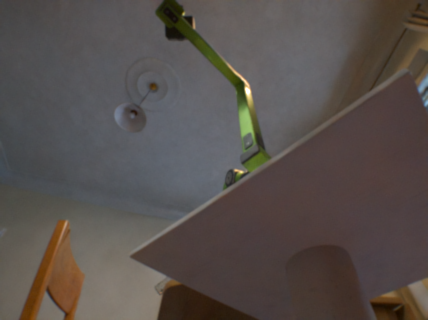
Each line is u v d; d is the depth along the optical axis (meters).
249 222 0.369
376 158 0.294
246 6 2.315
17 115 3.057
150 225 3.773
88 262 3.047
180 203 3.991
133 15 2.370
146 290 2.972
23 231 3.102
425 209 0.350
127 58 2.630
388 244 0.404
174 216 4.021
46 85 2.811
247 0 2.283
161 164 3.513
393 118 0.261
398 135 0.273
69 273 0.786
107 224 3.579
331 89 2.801
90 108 2.996
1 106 2.975
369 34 2.424
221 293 0.515
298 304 0.364
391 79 0.241
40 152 3.422
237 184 0.329
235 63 2.653
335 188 0.325
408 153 0.288
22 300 2.464
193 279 0.480
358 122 0.265
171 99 2.906
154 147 3.338
